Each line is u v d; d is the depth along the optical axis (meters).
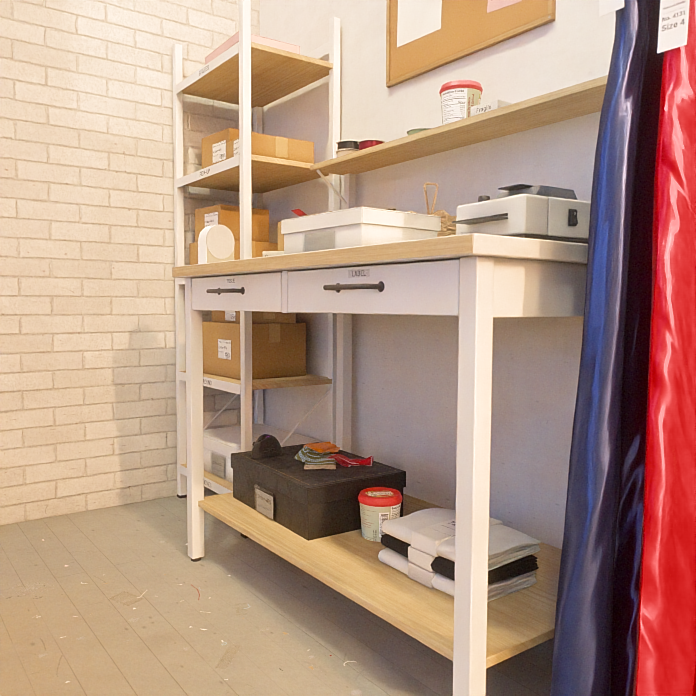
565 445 1.675
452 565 1.367
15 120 2.323
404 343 2.161
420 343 2.098
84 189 2.471
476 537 1.087
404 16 2.088
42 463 2.439
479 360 1.067
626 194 1.000
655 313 0.969
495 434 1.861
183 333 2.677
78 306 2.482
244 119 2.159
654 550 0.973
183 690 1.364
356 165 2.169
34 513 2.433
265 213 2.605
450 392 1.998
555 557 1.591
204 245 1.948
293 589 1.850
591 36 1.577
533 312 1.152
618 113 1.000
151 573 1.954
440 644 1.181
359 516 1.778
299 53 2.450
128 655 1.498
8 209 2.326
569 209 1.280
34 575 1.935
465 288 1.075
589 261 1.024
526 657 1.499
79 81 2.439
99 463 2.560
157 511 2.537
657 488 0.968
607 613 1.035
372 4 2.233
